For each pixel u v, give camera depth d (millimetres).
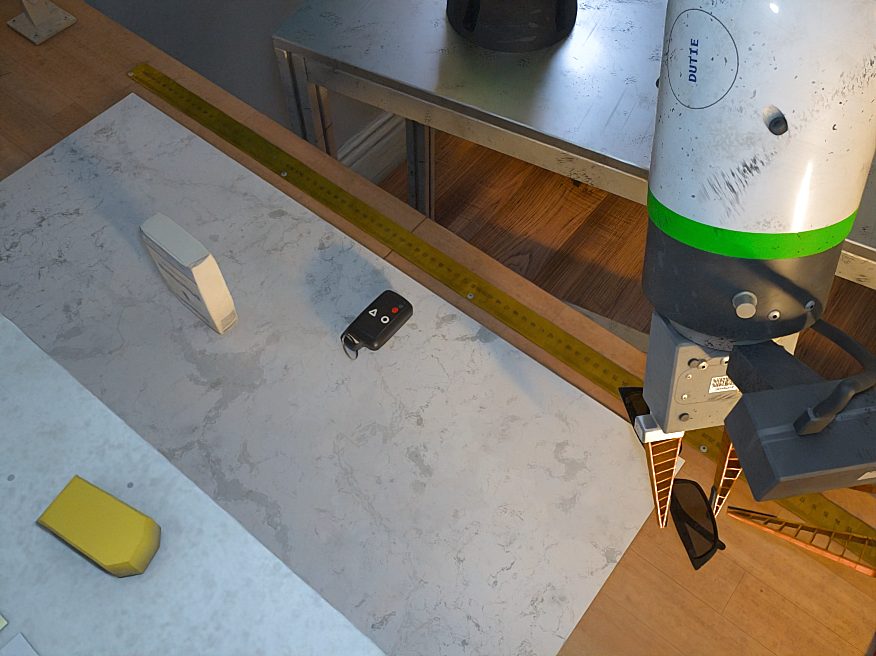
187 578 299
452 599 573
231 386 666
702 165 351
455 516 606
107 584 298
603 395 667
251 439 640
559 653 556
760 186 342
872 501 618
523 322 705
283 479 622
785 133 325
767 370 389
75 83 873
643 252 1878
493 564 587
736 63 318
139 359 680
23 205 773
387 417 652
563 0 846
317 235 755
